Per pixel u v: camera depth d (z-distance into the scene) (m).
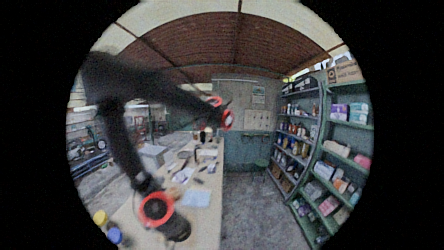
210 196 0.400
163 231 0.097
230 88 1.396
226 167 1.806
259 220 0.668
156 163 1.053
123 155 0.135
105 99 0.064
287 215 0.597
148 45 0.519
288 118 1.398
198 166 0.695
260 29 0.422
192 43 0.763
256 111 1.449
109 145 0.103
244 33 0.553
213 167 0.671
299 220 0.399
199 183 0.497
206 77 2.190
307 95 0.792
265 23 0.319
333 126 0.440
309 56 0.464
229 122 0.309
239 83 1.360
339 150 0.260
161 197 0.177
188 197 0.371
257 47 0.768
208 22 0.411
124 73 0.054
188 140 4.053
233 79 1.320
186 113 0.183
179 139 4.167
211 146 1.125
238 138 1.619
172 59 1.107
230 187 1.366
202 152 0.949
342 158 0.209
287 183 0.978
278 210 0.736
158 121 5.785
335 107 0.310
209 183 0.505
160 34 0.437
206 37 0.666
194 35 0.604
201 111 0.203
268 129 1.514
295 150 0.948
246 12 0.237
